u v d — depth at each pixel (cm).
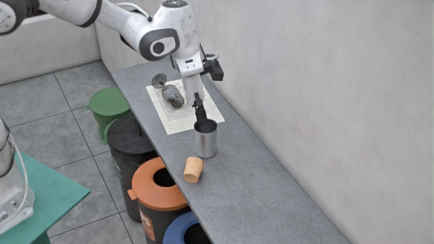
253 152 162.4
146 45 129.8
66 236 268.2
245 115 172.2
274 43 139.4
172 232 195.3
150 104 182.9
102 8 130.9
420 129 99.3
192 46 136.1
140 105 182.7
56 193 156.5
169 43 131.2
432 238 106.3
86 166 306.2
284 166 157.1
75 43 374.6
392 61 100.4
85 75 377.0
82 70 381.9
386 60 101.8
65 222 275.2
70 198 154.7
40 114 344.8
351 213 130.8
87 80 372.2
